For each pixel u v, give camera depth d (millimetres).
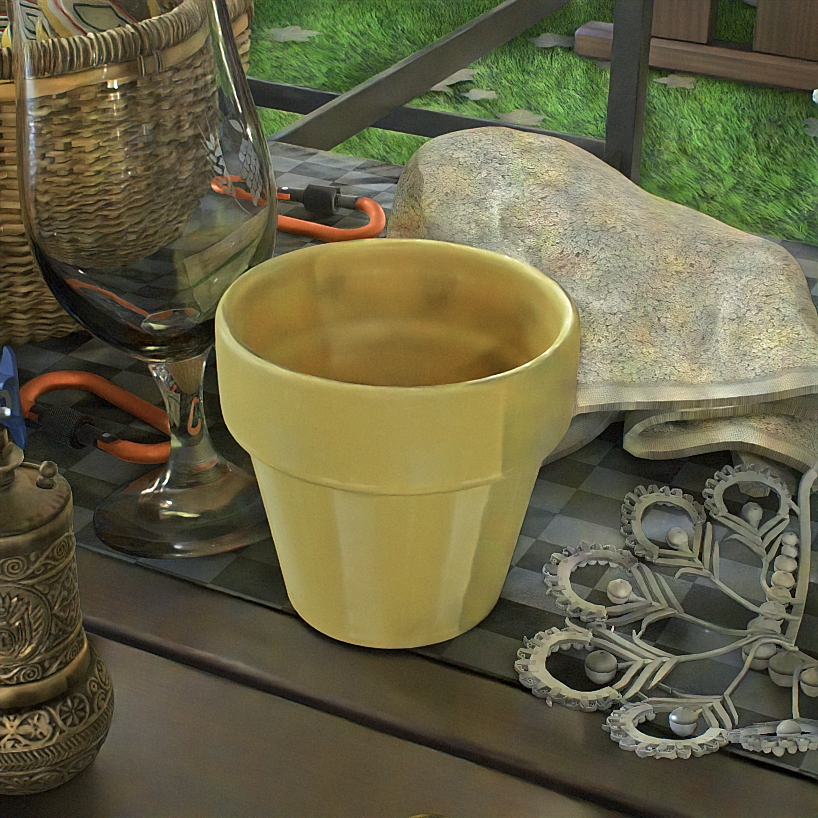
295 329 529
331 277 530
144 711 483
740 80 3461
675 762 468
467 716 484
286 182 842
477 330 534
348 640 508
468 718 483
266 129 3211
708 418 605
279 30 3733
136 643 517
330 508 476
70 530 430
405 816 447
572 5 3996
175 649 511
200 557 550
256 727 478
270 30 3732
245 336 506
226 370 476
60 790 454
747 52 3437
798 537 566
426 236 699
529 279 513
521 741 475
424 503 470
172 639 514
